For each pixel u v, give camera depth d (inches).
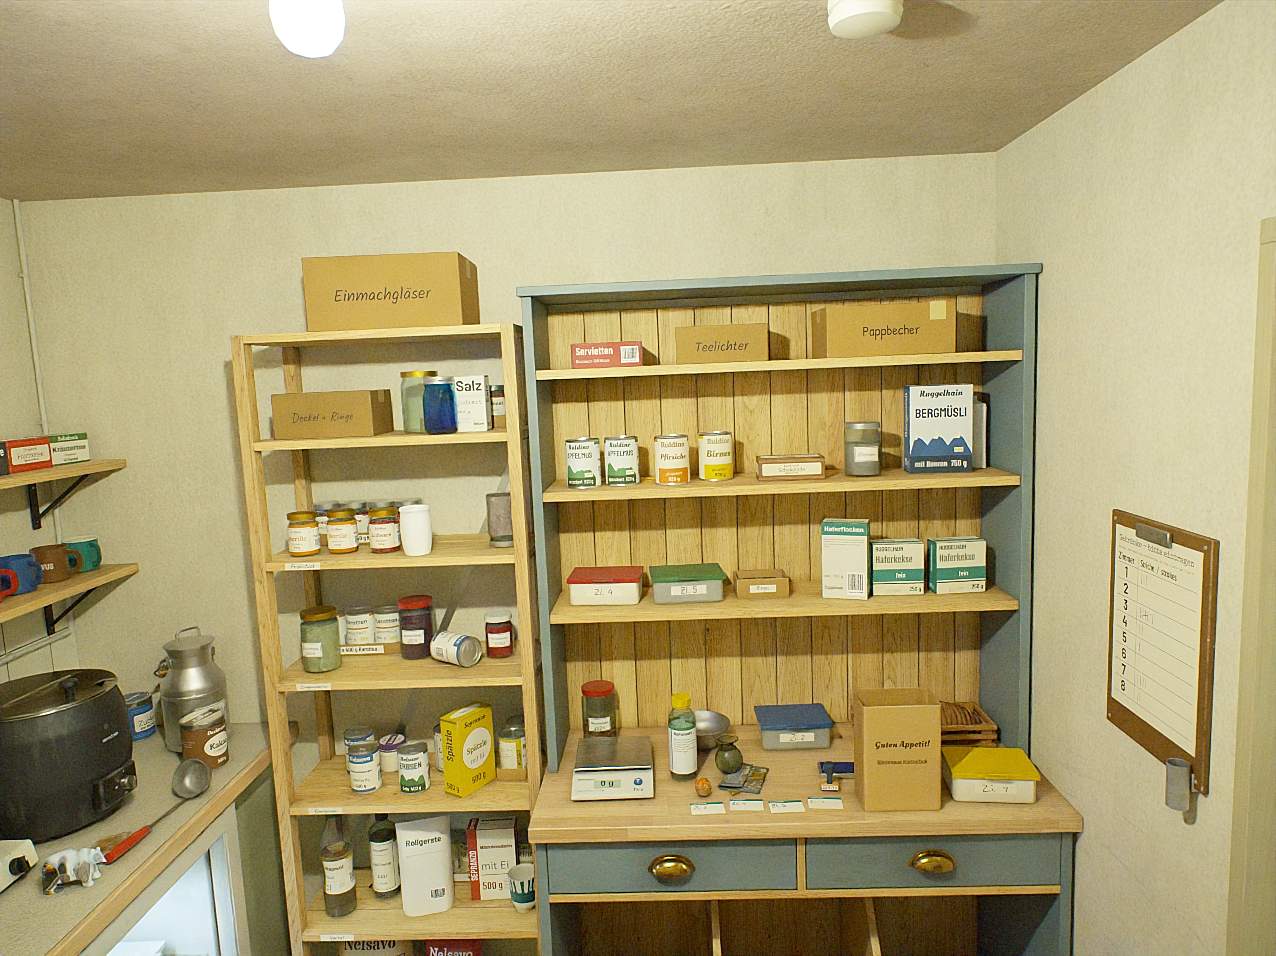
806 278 75.00
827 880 73.01
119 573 88.75
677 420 87.61
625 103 63.84
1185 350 54.49
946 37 53.39
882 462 87.48
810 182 84.81
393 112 63.66
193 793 77.85
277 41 49.66
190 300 88.35
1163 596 57.05
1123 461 62.46
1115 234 62.39
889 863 72.63
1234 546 50.44
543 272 86.79
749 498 88.38
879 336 77.53
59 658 90.76
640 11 47.62
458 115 65.04
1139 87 58.58
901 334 77.47
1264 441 47.34
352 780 84.75
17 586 76.91
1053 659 75.33
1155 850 60.14
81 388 89.91
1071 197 68.86
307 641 82.98
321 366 88.76
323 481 90.30
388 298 76.86
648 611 80.51
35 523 87.75
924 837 72.23
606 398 87.57
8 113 60.25
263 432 89.85
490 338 87.09
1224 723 51.98
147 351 89.17
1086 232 66.64
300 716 93.73
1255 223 47.63
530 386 77.60
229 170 78.57
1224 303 50.53
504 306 87.36
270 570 79.47
